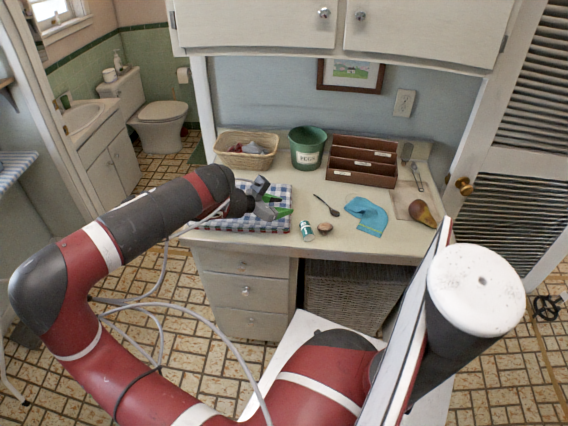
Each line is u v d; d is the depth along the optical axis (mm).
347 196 1117
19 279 362
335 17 681
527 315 1685
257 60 1085
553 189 1149
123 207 499
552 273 1902
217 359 1570
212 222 986
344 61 1039
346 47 730
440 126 1177
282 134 1272
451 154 1259
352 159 1139
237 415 1364
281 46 747
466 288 204
